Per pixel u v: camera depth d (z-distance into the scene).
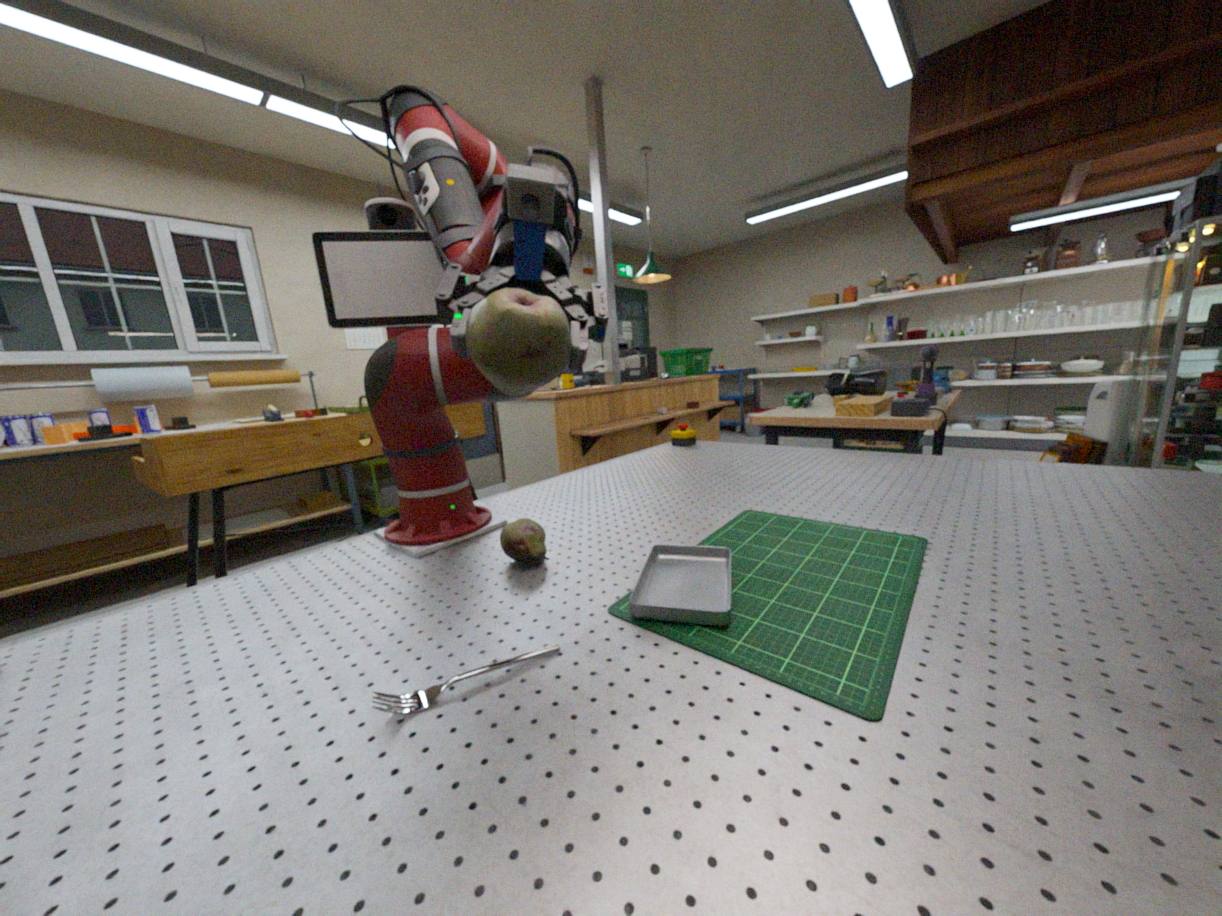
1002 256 4.353
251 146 2.909
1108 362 3.988
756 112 2.950
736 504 0.912
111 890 0.270
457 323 0.321
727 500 0.943
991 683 0.383
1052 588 0.521
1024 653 0.420
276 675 0.466
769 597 0.543
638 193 4.167
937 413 1.408
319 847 0.287
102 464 2.584
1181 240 1.975
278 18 1.936
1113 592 0.504
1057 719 0.342
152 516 2.757
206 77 1.995
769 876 0.252
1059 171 2.931
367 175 3.422
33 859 0.293
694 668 0.429
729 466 1.248
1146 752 0.310
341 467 3.543
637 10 2.037
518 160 3.362
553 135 3.047
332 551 0.815
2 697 0.464
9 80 2.179
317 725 0.392
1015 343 4.376
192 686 0.459
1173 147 2.667
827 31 2.258
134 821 0.314
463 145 0.746
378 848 0.283
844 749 0.330
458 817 0.300
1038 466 1.023
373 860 0.277
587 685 0.417
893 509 0.817
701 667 0.430
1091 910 0.227
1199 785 0.285
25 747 0.392
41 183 2.342
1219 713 0.336
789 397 1.908
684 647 0.463
